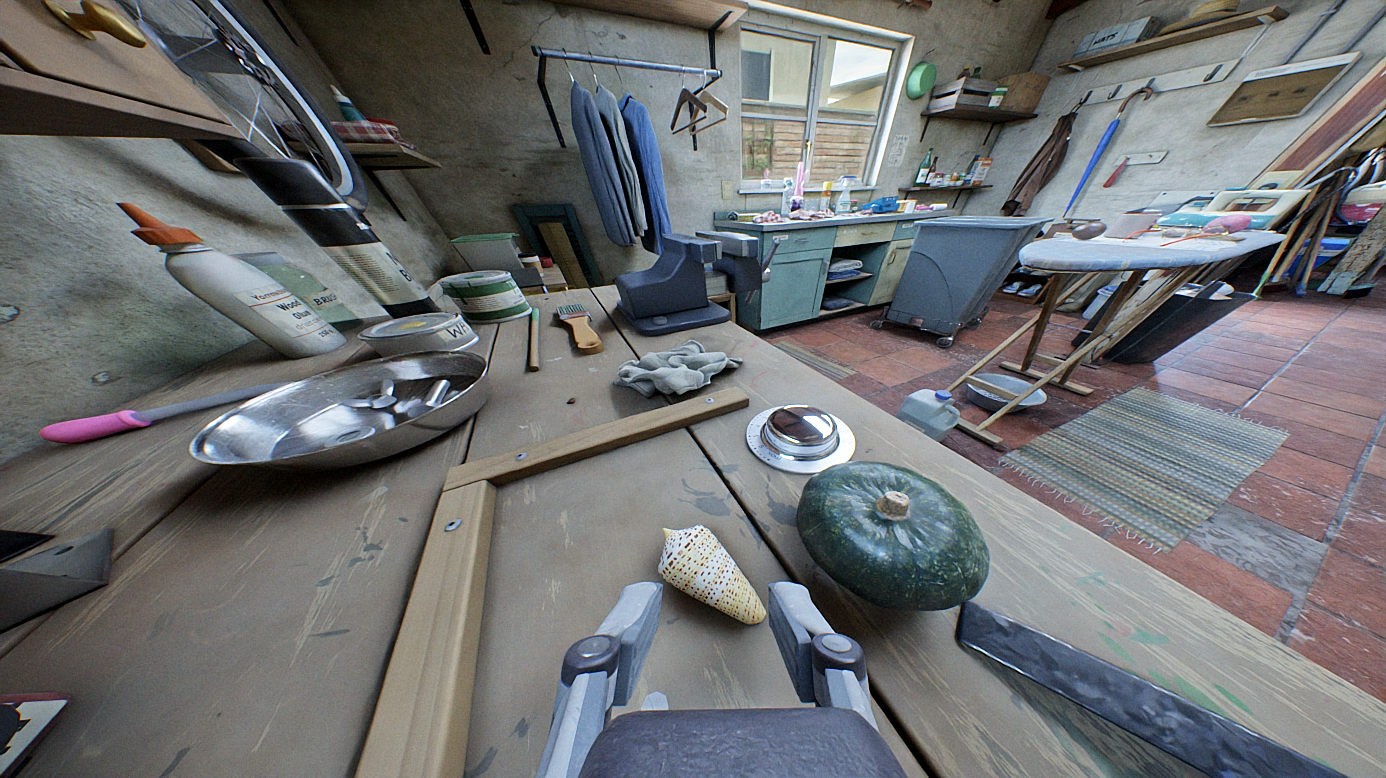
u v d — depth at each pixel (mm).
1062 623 117
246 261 343
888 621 119
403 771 84
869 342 2031
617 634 75
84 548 154
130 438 233
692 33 1370
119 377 290
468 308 414
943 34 1826
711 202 1886
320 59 1015
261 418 209
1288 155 1033
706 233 424
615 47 1298
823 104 4666
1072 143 2214
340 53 1039
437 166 1015
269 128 636
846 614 122
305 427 222
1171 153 1900
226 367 336
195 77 443
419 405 214
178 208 404
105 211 334
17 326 250
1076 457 1117
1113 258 682
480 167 1359
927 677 105
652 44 1339
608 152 1131
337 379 247
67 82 205
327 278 601
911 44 1802
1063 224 2244
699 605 126
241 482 191
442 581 126
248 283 305
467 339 361
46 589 129
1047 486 1016
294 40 897
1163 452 1124
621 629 77
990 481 175
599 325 414
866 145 3623
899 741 93
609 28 1257
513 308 439
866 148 3648
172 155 427
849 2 1536
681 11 1238
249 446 193
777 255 1729
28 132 268
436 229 1355
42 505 181
